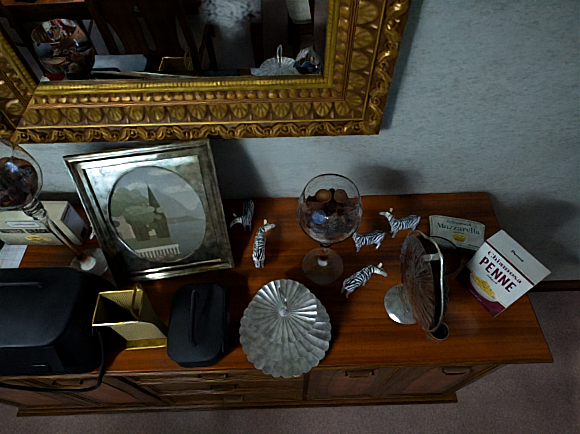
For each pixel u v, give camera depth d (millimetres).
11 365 735
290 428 1432
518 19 696
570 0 670
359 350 867
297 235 1042
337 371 974
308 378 1109
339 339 881
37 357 724
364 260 997
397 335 885
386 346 871
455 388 1207
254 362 829
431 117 884
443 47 738
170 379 990
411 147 965
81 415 1464
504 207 1199
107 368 850
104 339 843
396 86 810
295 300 789
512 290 810
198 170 837
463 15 687
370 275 912
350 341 879
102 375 838
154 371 850
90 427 1441
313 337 799
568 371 1537
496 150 982
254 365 826
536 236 1356
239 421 1447
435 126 908
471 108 865
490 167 1037
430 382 1130
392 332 889
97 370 848
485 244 815
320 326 812
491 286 861
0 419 1459
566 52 754
